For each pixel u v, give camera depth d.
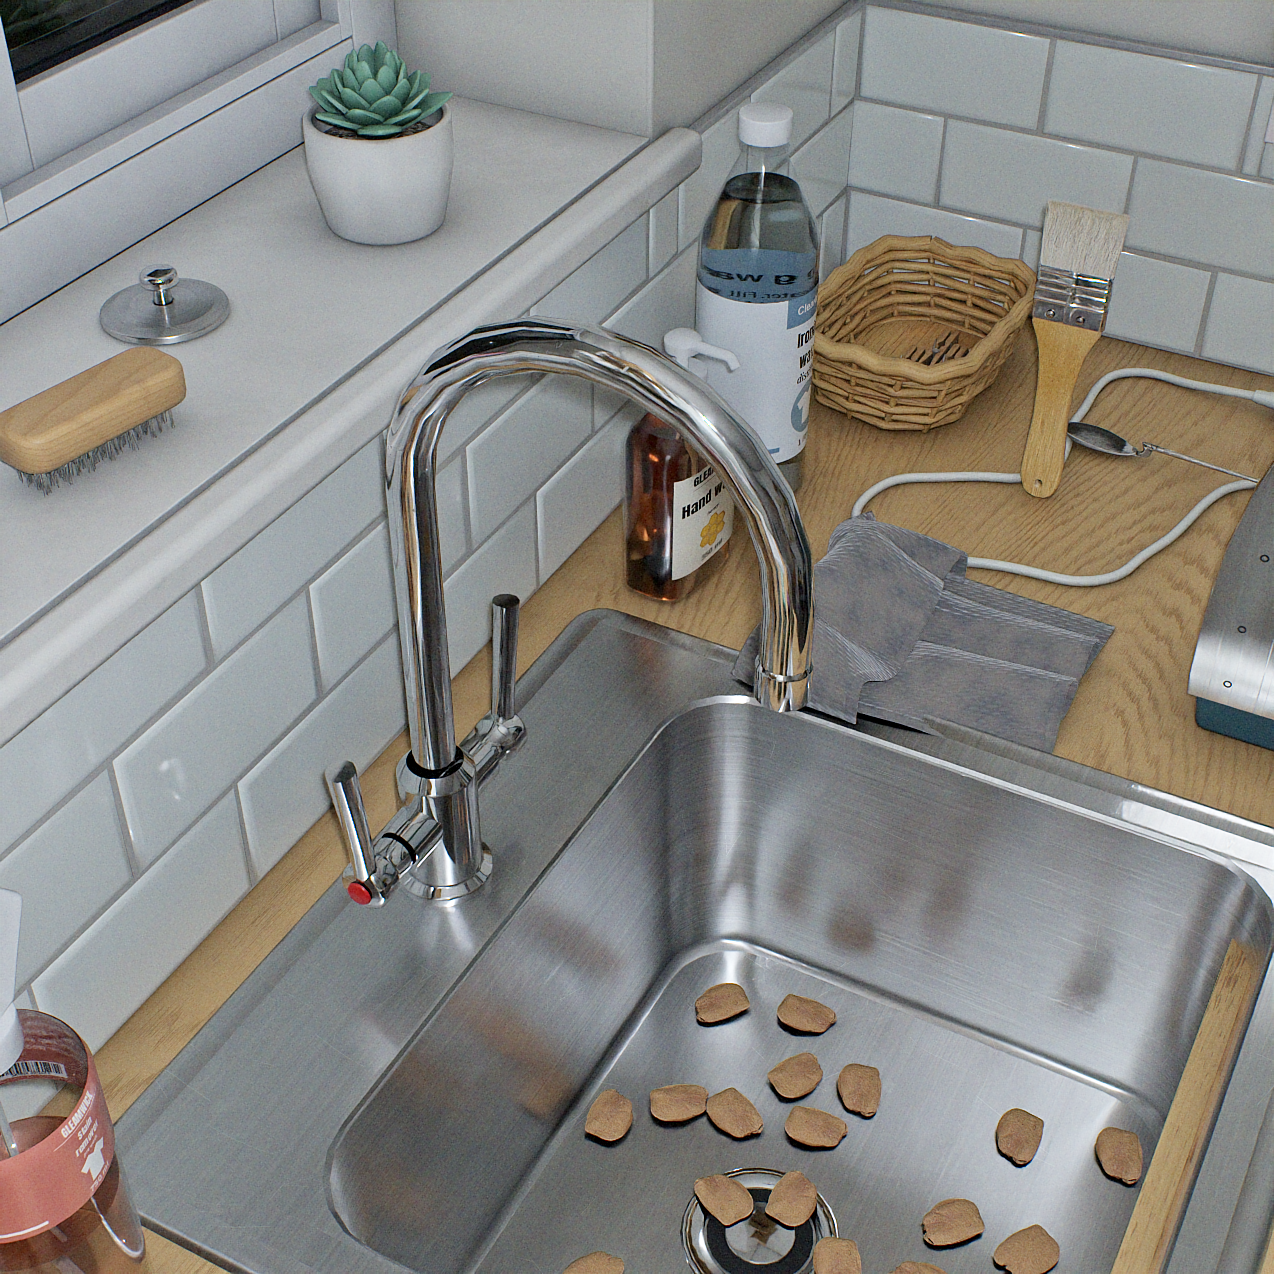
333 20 1.135
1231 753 1.059
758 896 1.179
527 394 1.084
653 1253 1.024
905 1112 1.100
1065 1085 1.116
